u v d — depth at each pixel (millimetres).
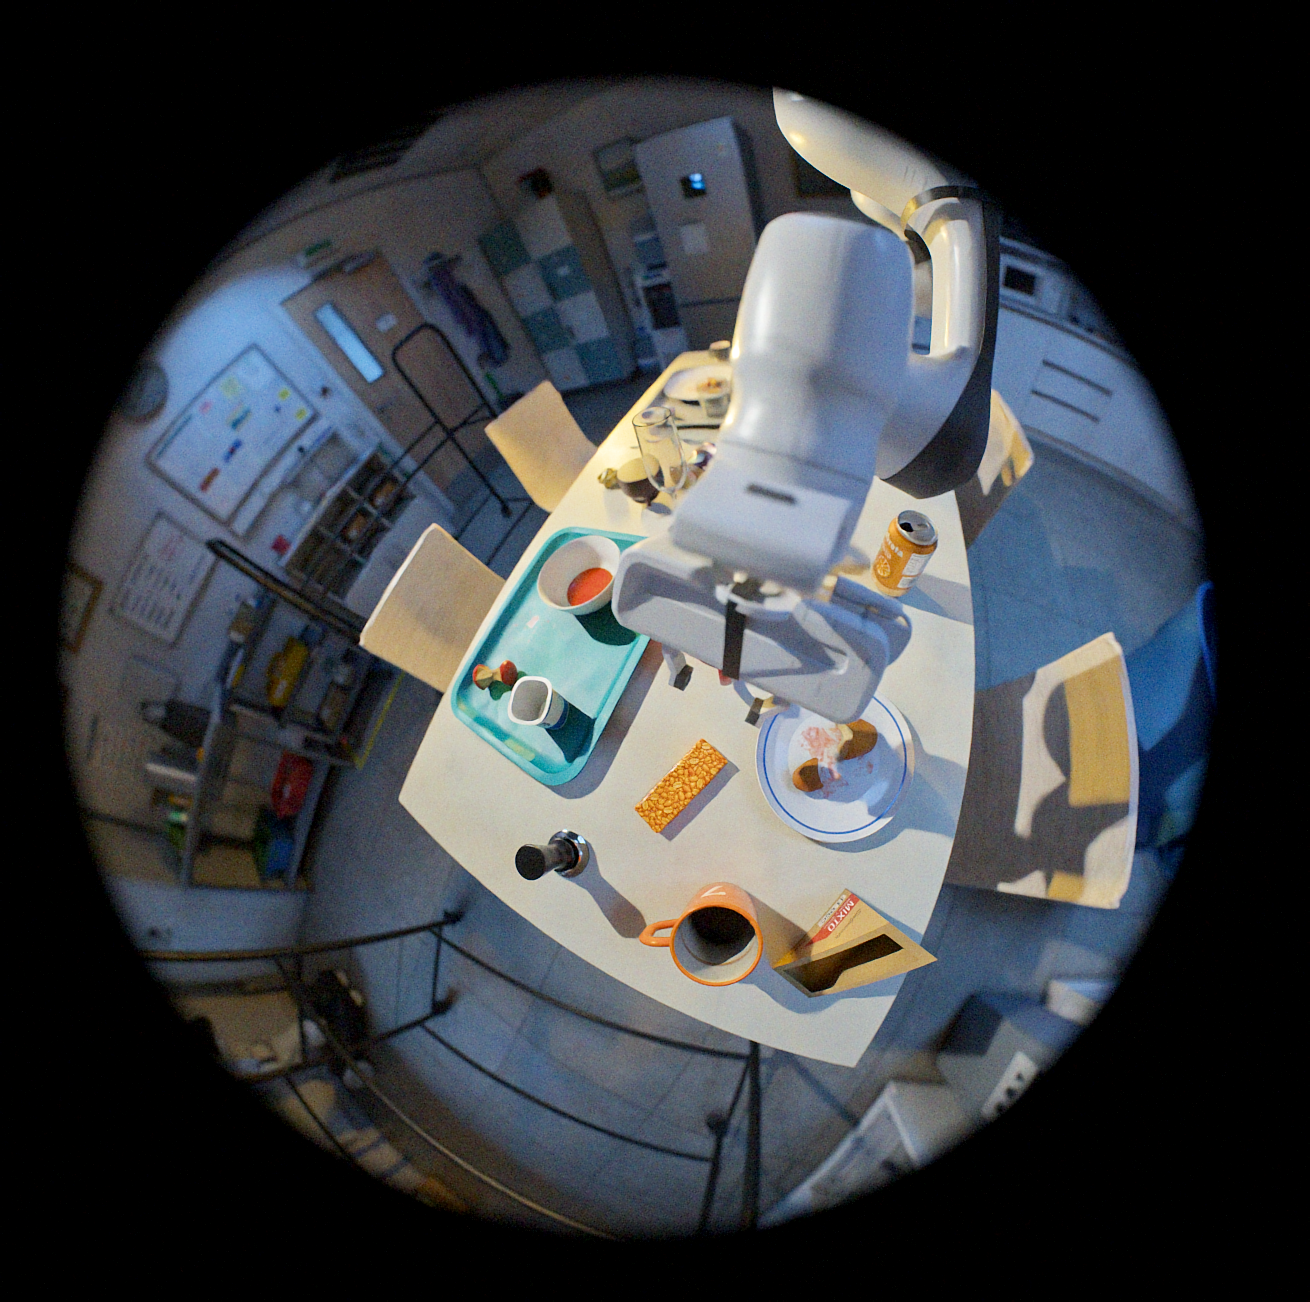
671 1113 526
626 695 446
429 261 1111
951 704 305
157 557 615
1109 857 115
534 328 2132
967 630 328
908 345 80
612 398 2496
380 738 1610
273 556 1259
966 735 284
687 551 127
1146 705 211
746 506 114
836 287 68
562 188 1074
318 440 1210
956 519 390
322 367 1059
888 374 87
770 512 111
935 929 599
